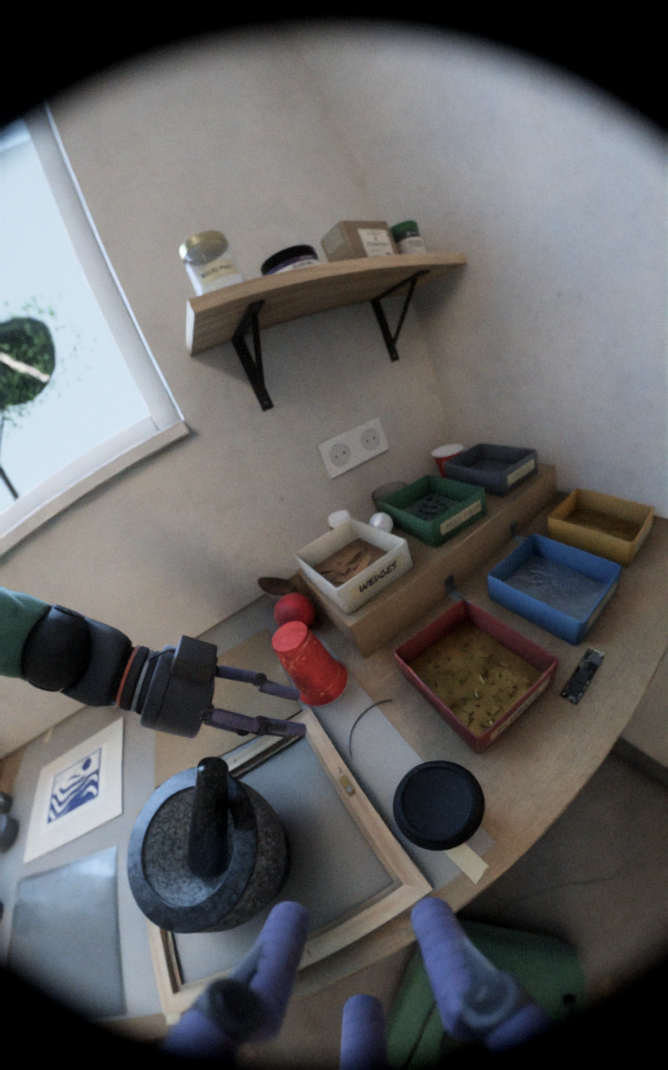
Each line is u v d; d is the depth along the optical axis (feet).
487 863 0.554
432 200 1.234
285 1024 1.012
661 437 1.065
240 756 1.094
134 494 1.588
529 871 1.748
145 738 1.359
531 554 1.458
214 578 1.986
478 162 0.873
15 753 1.483
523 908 1.488
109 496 1.520
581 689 0.841
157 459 1.591
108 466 1.400
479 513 1.516
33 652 0.573
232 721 0.785
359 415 2.088
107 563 1.621
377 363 2.010
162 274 1.225
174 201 1.057
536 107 0.471
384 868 0.638
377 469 2.303
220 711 0.787
